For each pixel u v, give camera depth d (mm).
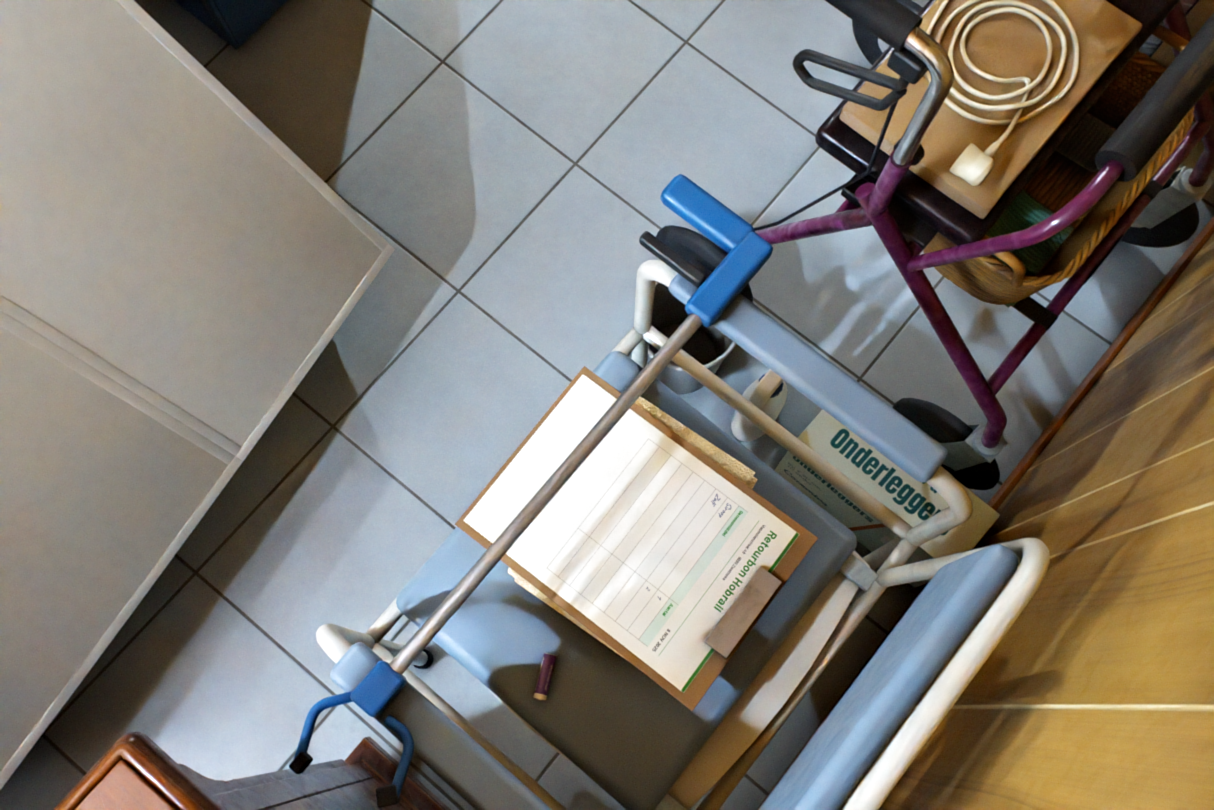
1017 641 1119
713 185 1943
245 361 1577
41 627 1482
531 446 1249
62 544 1469
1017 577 892
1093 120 1520
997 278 1418
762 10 2029
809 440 1623
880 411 1137
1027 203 1544
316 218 1594
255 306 1565
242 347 1568
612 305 1887
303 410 1839
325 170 1948
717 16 2026
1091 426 1565
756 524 1228
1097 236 1402
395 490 1806
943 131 1307
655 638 1196
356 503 1800
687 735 1240
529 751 1704
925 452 1127
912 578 1221
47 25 1299
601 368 1349
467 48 2008
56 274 1374
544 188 1941
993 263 1396
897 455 1127
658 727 1242
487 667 1258
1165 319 1666
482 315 1882
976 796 909
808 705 1722
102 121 1364
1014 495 1697
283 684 1729
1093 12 1345
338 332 1873
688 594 1208
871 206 1281
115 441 1479
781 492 1309
